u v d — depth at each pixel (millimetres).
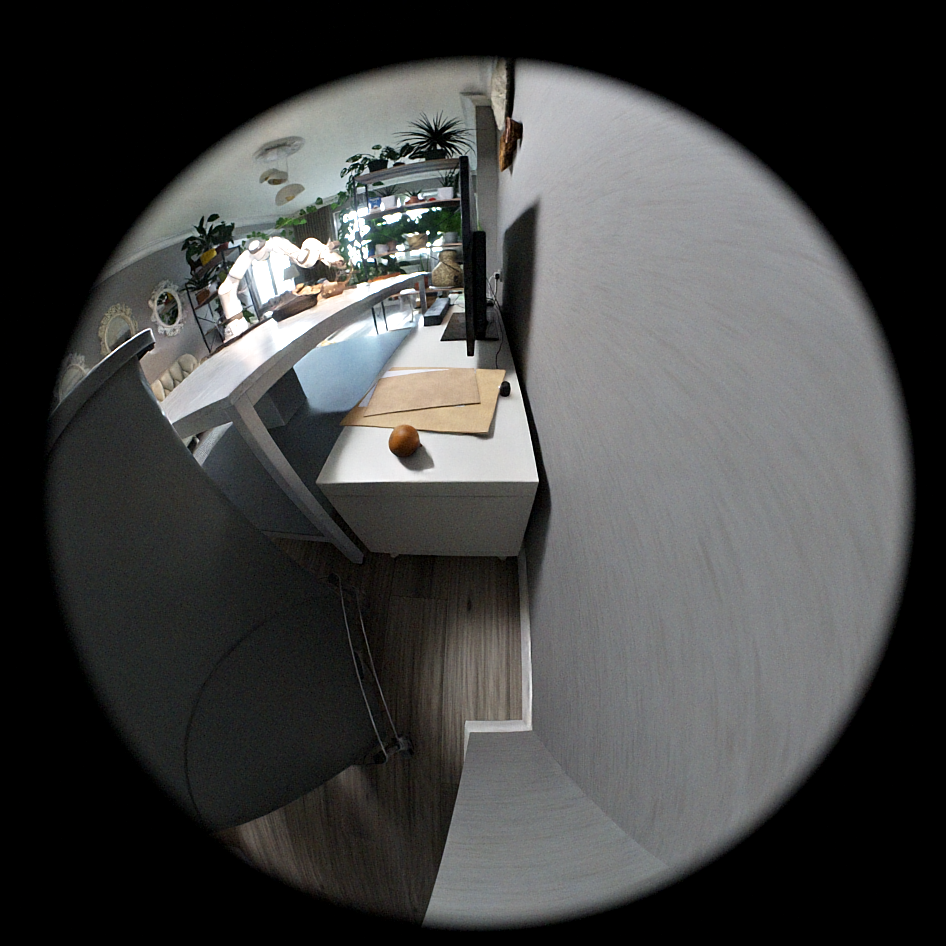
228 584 198
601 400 246
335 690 330
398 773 398
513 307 884
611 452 232
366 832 208
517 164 340
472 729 461
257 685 168
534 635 565
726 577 86
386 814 283
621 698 158
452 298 1547
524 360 724
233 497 730
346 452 507
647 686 129
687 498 125
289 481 455
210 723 68
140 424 84
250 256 613
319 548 859
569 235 225
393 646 659
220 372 388
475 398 600
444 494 481
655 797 53
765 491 64
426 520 560
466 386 639
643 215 84
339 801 282
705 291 72
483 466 470
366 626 693
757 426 66
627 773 98
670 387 132
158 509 110
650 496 167
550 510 480
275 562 332
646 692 128
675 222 61
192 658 94
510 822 101
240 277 669
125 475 65
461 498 490
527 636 618
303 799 242
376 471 469
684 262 76
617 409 213
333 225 2473
